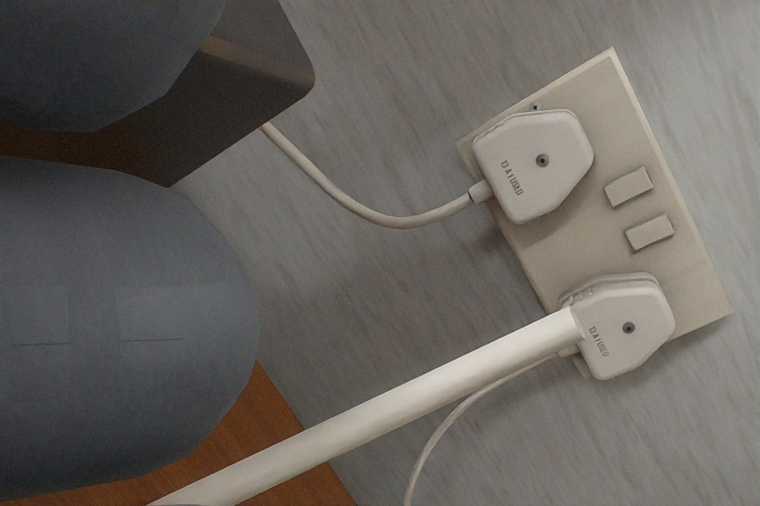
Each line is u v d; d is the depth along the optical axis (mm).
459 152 330
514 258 382
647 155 317
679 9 326
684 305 340
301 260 400
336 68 358
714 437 405
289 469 177
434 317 402
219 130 129
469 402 358
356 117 365
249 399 319
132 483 236
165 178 139
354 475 451
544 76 345
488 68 347
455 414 361
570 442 420
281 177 383
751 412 396
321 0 347
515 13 336
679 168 352
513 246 342
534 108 314
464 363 162
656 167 318
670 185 320
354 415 171
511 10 336
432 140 364
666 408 402
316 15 350
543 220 334
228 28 103
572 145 294
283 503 307
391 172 374
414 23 344
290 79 125
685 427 405
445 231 382
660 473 419
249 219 395
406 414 167
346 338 415
